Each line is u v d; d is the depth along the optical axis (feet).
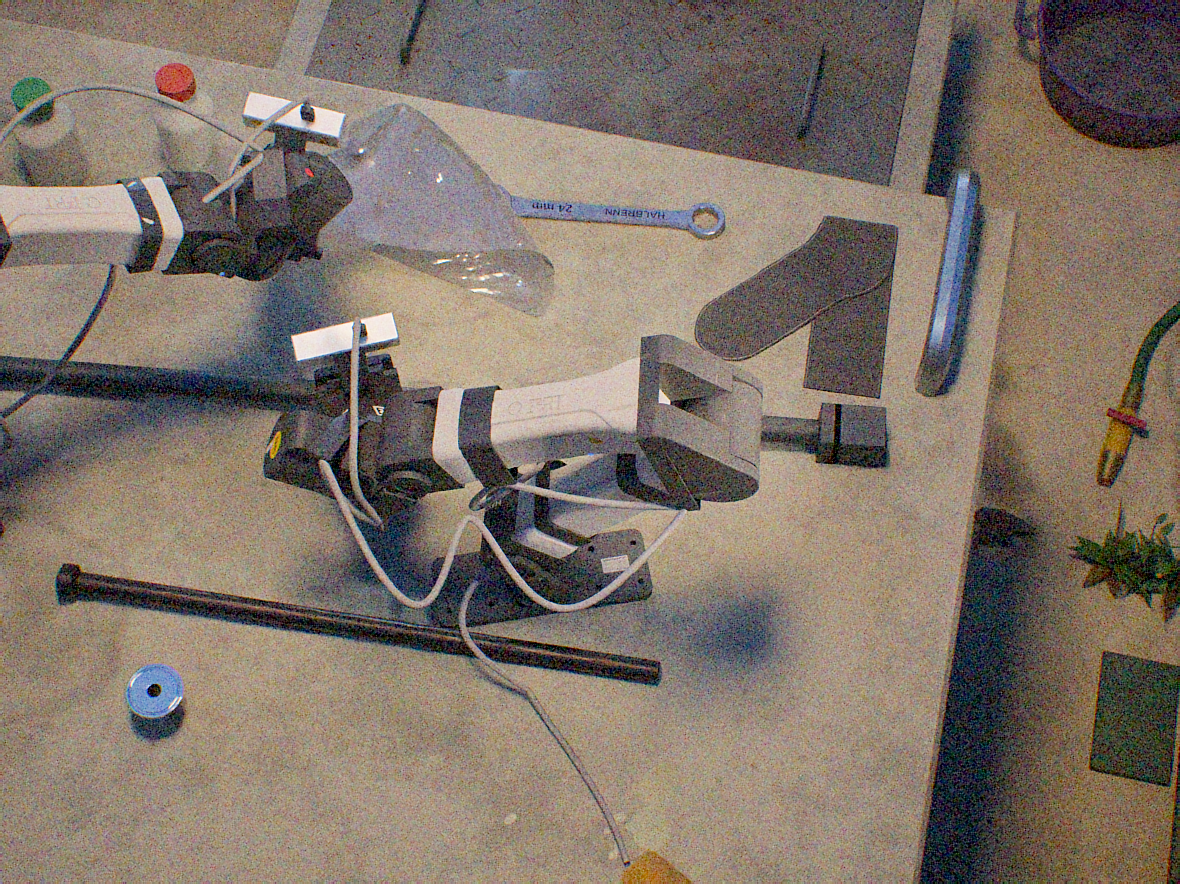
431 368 6.451
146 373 6.302
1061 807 9.040
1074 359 10.122
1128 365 10.110
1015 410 9.983
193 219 5.453
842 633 6.041
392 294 6.579
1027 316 10.237
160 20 11.063
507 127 6.895
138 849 5.711
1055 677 9.329
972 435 6.359
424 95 9.041
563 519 5.510
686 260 6.652
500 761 5.844
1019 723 9.222
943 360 6.260
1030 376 10.074
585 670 5.940
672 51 9.172
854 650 6.016
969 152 10.708
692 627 6.045
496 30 9.217
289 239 5.658
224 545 6.154
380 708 5.915
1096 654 9.384
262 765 5.830
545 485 5.557
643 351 5.010
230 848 5.716
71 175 6.685
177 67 6.465
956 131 10.771
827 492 6.260
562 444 5.109
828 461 6.290
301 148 5.875
